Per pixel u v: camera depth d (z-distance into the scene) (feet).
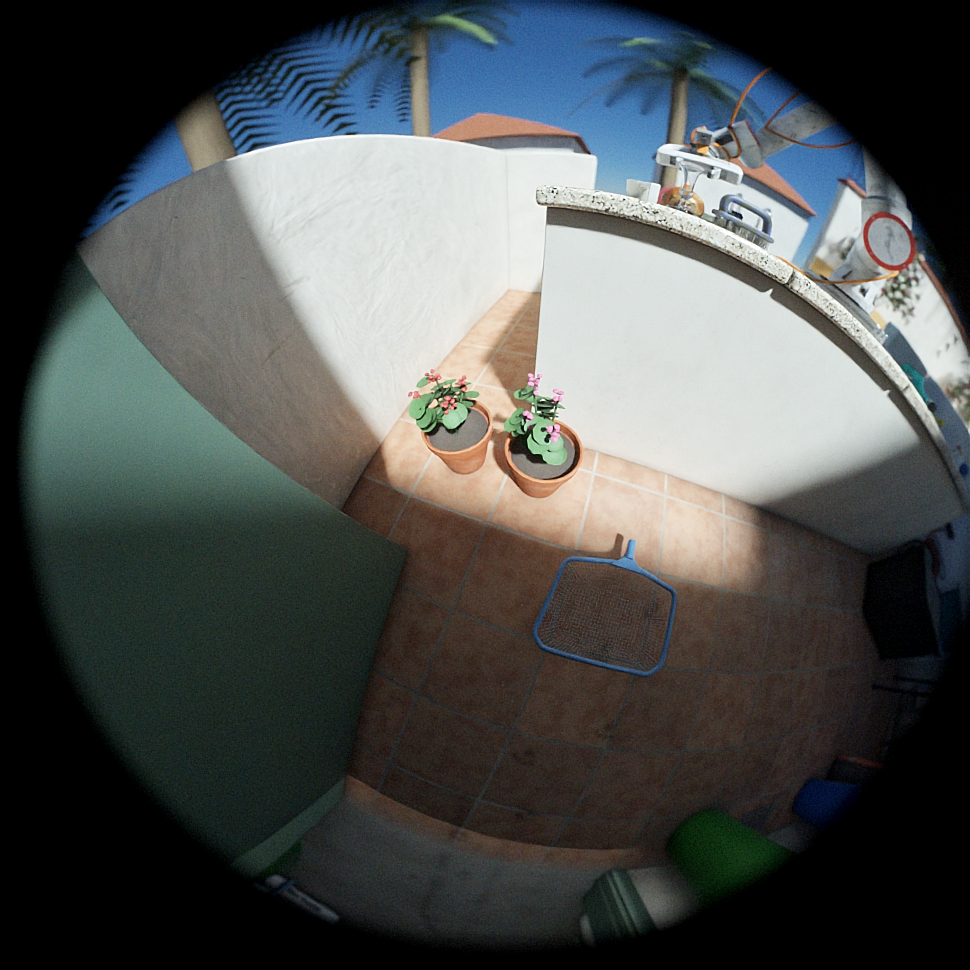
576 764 1.379
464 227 2.895
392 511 2.736
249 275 0.898
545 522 2.640
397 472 2.983
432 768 1.374
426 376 2.122
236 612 0.653
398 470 2.996
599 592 2.247
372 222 1.580
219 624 0.551
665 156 0.704
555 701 1.756
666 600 2.151
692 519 2.561
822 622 1.540
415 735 1.564
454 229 2.725
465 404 2.348
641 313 1.458
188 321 0.646
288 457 1.855
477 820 1.028
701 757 1.155
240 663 0.606
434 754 1.464
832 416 1.085
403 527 2.643
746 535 2.388
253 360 1.242
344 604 1.495
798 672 1.323
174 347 0.622
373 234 1.682
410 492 2.848
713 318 1.214
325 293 1.593
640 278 1.244
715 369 1.518
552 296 1.615
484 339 4.306
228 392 1.128
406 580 2.363
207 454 0.541
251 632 0.715
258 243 0.815
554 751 1.479
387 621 2.149
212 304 0.753
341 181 1.017
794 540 2.241
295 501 1.032
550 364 2.200
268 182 0.553
